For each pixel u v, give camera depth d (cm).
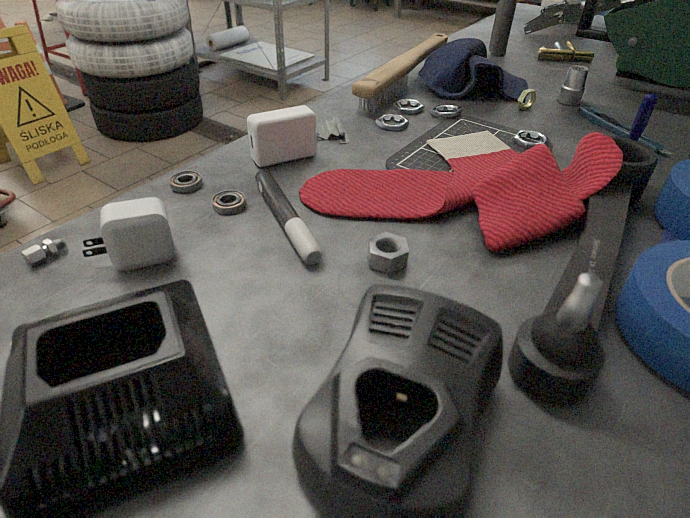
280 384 29.4
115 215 34.6
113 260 36.1
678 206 40.4
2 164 225.0
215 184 47.3
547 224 39.9
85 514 23.1
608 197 41.5
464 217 43.7
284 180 48.2
